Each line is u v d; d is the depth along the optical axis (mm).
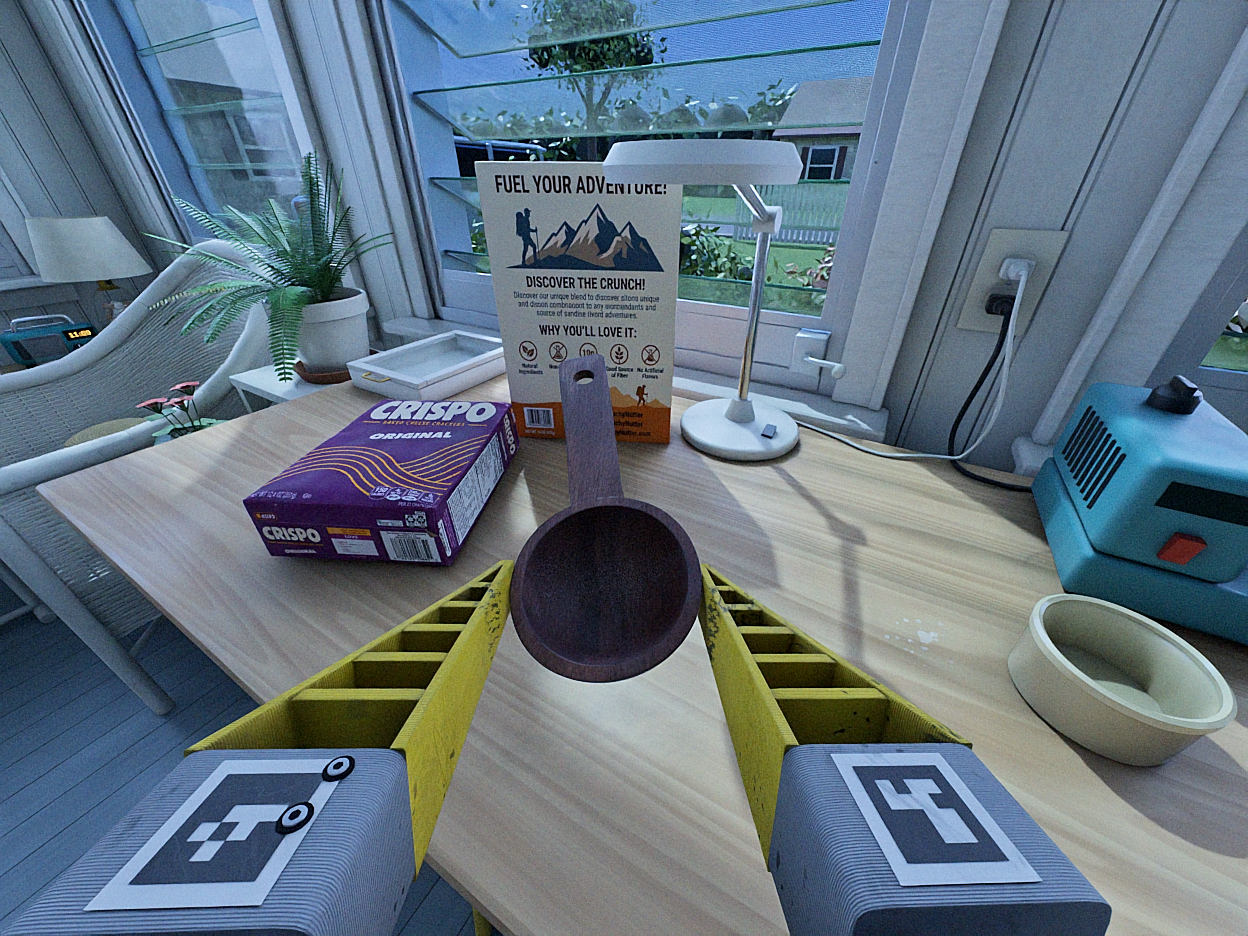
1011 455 607
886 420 625
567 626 147
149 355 1275
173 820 57
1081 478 381
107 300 1626
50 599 811
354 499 362
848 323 634
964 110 466
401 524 365
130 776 904
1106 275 487
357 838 57
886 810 62
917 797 65
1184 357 494
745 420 580
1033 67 447
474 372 729
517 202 450
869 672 312
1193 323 473
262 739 75
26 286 1418
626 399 552
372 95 835
